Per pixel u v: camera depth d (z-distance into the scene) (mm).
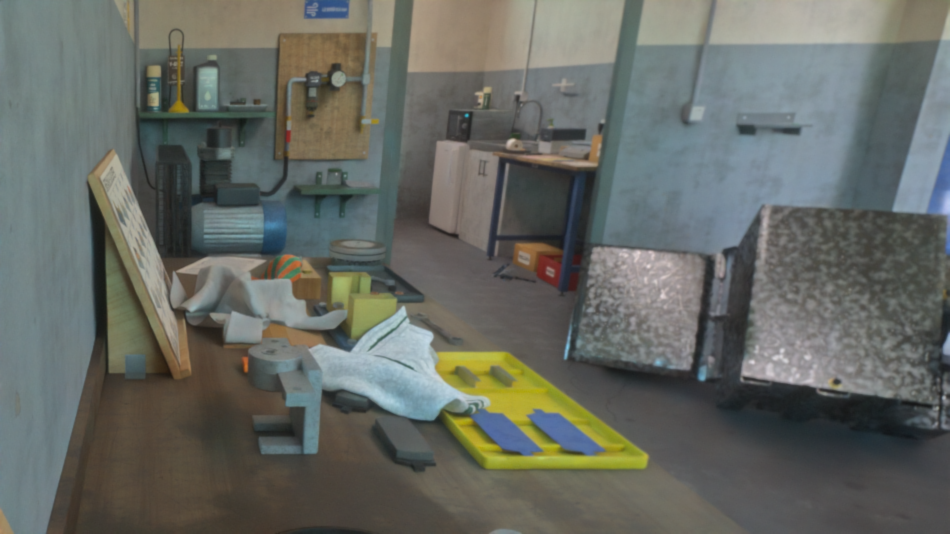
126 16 2254
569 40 5878
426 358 1005
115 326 1071
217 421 929
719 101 3363
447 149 6817
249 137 3431
